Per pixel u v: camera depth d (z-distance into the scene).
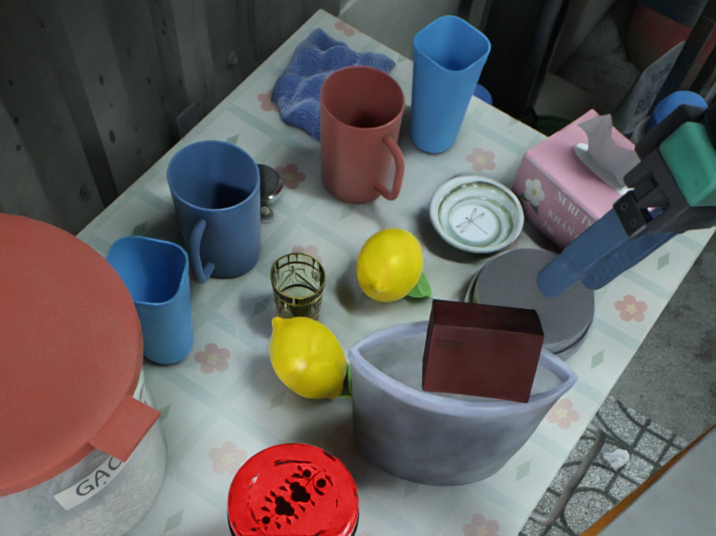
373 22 0.970
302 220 0.701
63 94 0.632
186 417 0.616
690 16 1.047
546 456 0.630
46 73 0.606
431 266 0.693
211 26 0.741
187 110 0.741
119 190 0.727
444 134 0.716
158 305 0.536
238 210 0.591
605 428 1.575
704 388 1.631
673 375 1.637
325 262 0.685
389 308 0.672
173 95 0.739
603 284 0.438
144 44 0.678
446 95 0.669
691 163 0.330
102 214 0.683
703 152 0.326
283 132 0.738
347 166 0.667
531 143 0.759
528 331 0.457
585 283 0.443
